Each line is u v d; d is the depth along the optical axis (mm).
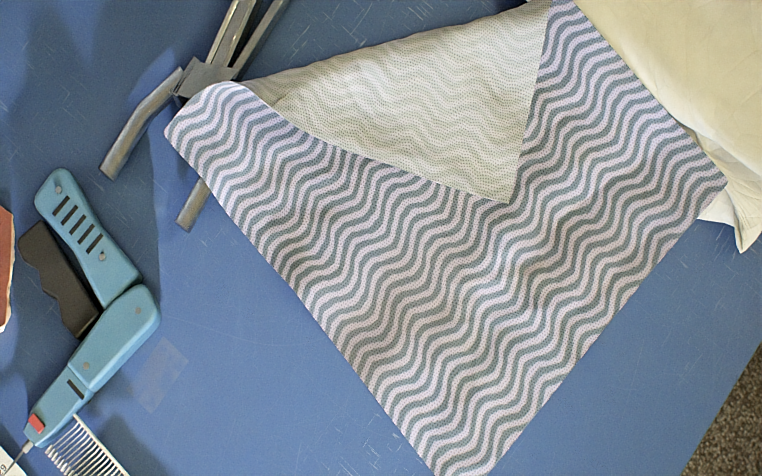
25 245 914
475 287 927
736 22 948
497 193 939
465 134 950
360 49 959
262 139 948
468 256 932
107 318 899
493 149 947
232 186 936
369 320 923
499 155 947
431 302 926
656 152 939
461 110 952
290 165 946
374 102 952
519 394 913
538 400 912
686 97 927
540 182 942
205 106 924
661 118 934
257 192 941
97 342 896
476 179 943
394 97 952
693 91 928
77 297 907
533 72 947
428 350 919
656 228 934
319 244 931
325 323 921
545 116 953
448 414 910
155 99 935
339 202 939
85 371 892
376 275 930
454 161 946
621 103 943
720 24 948
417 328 922
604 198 942
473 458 904
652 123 938
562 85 955
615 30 939
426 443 906
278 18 960
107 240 912
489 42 950
